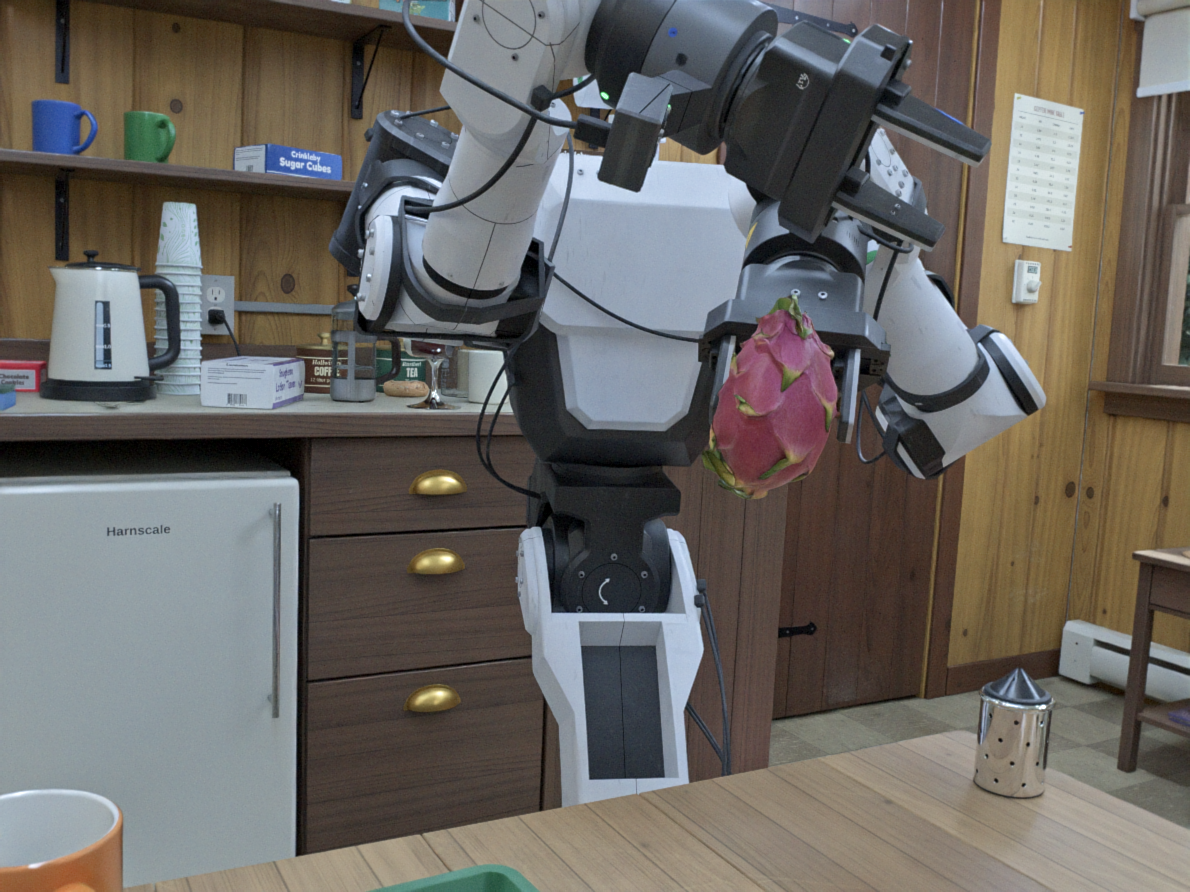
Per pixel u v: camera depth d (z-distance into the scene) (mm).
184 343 1939
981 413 923
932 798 787
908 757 862
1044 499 3410
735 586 2201
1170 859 705
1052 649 3511
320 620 1803
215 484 1681
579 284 1021
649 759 1065
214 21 2103
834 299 740
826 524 3001
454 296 782
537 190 727
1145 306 3287
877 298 877
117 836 484
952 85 3024
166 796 1700
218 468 1783
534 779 2035
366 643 1846
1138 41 3254
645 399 1067
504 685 1980
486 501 1919
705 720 2208
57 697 1607
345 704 1841
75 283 1757
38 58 1969
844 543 3041
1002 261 3195
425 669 1910
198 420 1651
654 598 1145
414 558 1866
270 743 1769
